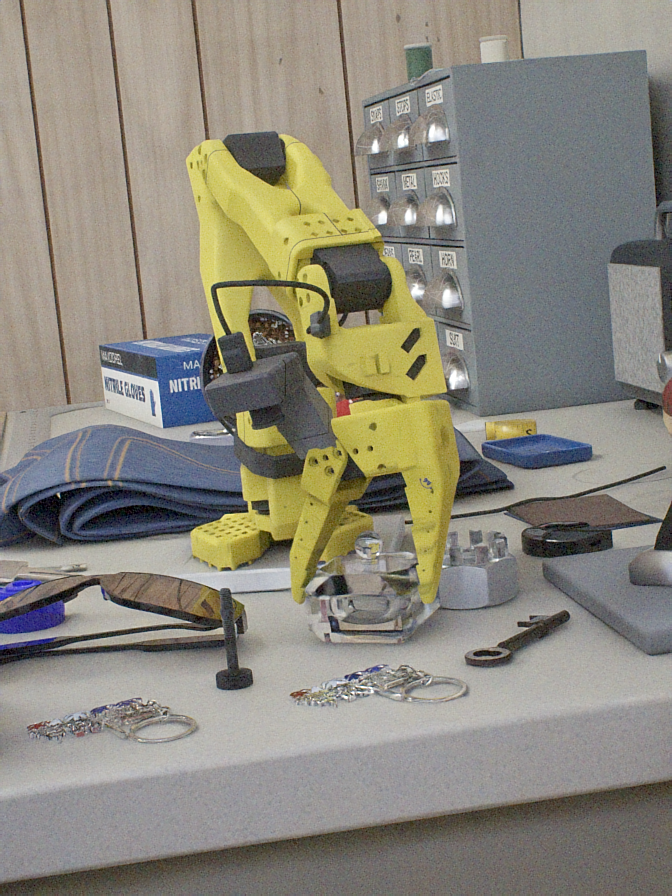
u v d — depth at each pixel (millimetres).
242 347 776
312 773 687
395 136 1729
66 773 679
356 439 815
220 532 989
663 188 1655
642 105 1566
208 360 1619
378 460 811
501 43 1789
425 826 730
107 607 959
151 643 855
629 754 709
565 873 744
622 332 1499
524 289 1570
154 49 2001
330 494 826
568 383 1590
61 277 2019
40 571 1047
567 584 880
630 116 1565
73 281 2022
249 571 959
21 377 2026
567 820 741
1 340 2017
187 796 679
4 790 668
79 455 1166
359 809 692
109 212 2018
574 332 1584
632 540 1003
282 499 930
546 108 1551
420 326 836
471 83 1536
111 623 921
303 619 890
